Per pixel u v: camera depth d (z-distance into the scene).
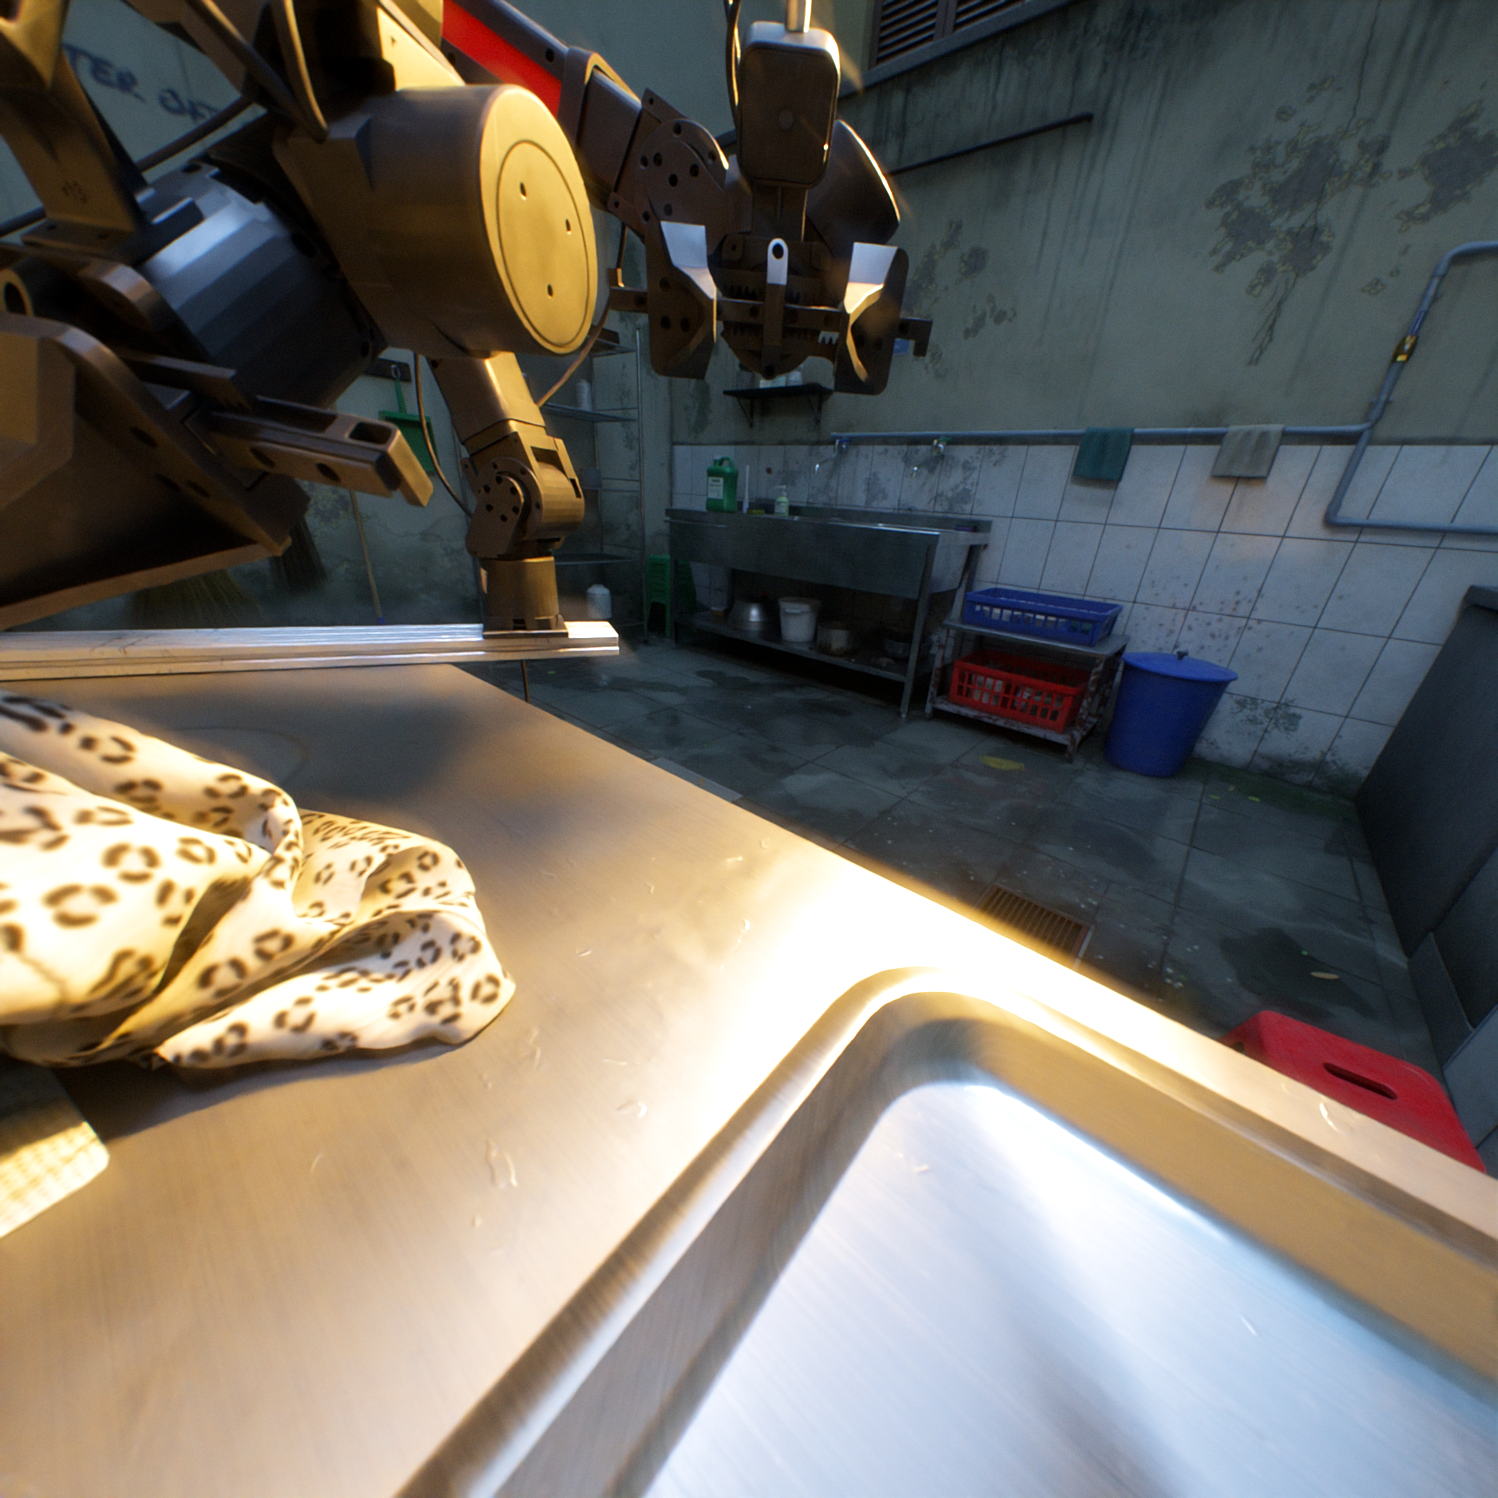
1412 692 1.986
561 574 3.541
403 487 0.151
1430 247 1.701
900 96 2.447
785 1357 0.103
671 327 0.293
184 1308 0.104
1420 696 1.907
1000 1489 0.091
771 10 3.694
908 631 3.139
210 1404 0.094
